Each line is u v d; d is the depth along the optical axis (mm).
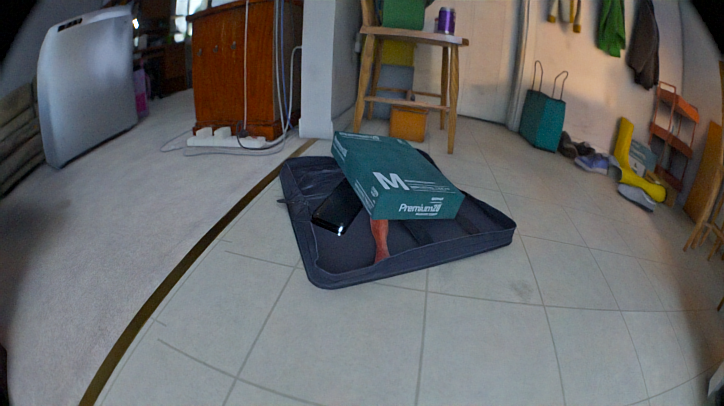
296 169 828
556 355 351
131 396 243
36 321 249
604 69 1166
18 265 333
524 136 1459
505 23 1301
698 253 596
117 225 558
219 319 389
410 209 572
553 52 1249
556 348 362
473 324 413
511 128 1612
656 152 1287
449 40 805
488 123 1669
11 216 517
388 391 321
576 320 405
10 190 775
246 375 321
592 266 533
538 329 398
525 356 357
